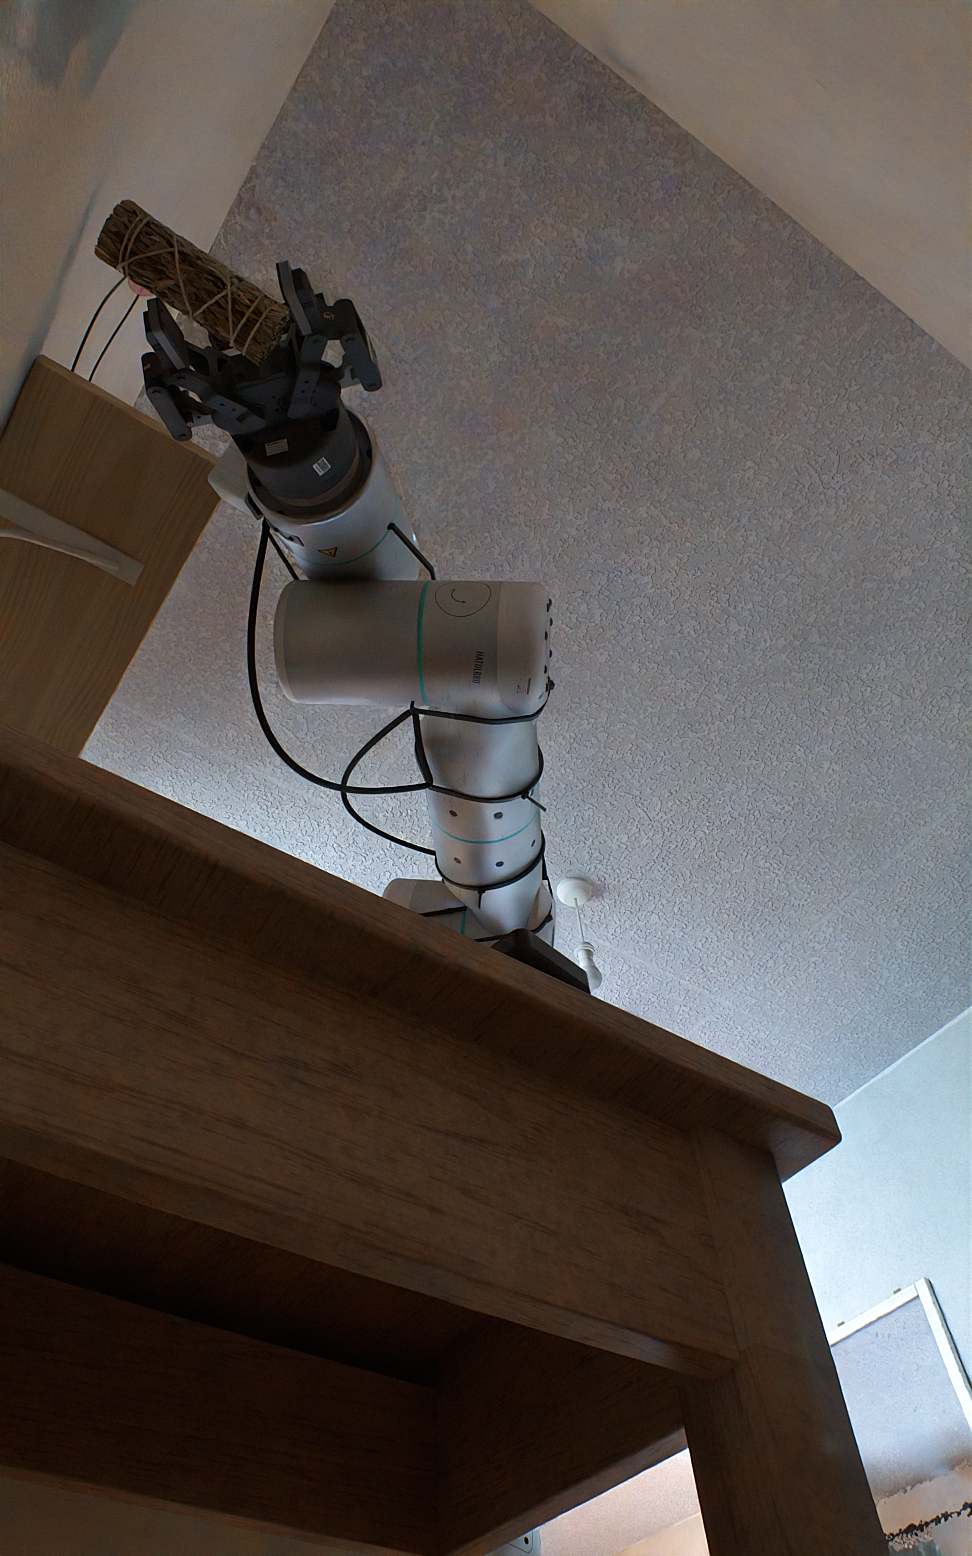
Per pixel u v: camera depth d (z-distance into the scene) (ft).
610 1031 1.433
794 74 2.491
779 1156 1.594
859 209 3.667
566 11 4.360
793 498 6.532
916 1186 8.965
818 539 6.695
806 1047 9.632
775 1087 1.571
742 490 6.497
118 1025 1.113
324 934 1.304
